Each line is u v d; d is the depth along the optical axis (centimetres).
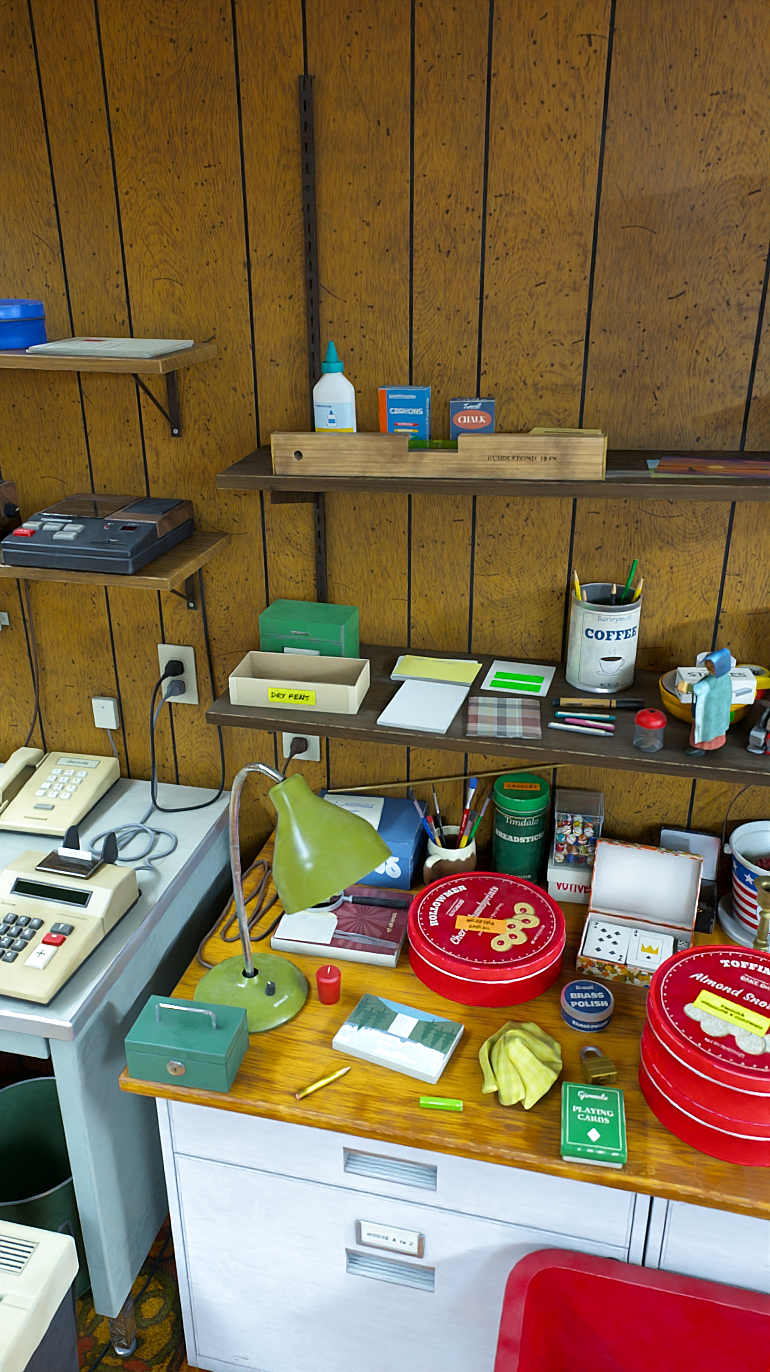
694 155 134.7
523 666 163.7
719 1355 132.1
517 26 133.5
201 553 159.4
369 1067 139.6
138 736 193.9
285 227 150.2
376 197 145.7
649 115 134.0
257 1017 145.7
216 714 148.8
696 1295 130.4
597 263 142.4
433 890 164.3
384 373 155.4
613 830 178.1
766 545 152.5
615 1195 131.0
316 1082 137.3
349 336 154.4
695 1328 131.6
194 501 171.4
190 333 160.0
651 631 161.9
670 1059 126.9
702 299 141.2
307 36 139.7
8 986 137.0
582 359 147.9
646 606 160.5
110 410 168.3
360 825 127.9
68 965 139.9
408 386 147.5
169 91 146.6
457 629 169.6
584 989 148.9
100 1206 151.8
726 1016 128.7
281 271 152.9
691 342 143.7
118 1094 153.9
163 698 180.6
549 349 148.4
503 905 160.7
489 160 140.5
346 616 158.8
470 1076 138.2
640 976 153.4
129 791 188.9
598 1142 125.2
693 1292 130.7
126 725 193.5
